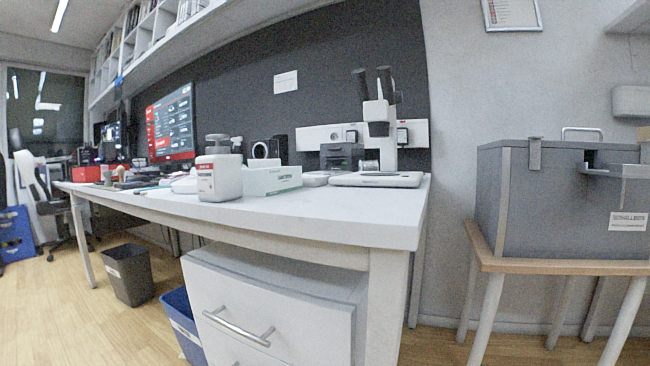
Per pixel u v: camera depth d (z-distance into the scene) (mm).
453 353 791
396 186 477
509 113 769
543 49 664
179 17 1136
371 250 246
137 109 1995
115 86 1700
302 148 1106
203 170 358
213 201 359
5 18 1150
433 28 845
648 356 449
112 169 1195
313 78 1106
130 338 813
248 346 411
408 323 984
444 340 877
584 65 598
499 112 787
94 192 684
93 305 983
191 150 1123
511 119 769
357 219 246
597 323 602
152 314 1025
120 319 927
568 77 637
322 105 1103
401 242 220
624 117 550
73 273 1285
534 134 735
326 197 394
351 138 962
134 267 1070
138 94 1969
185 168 1596
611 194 303
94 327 817
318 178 543
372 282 250
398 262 235
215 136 360
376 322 253
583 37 578
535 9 638
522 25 679
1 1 979
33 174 1295
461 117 856
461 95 844
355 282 377
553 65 658
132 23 1476
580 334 671
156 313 1040
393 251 236
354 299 326
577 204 399
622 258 347
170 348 811
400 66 925
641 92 472
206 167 354
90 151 1199
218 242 573
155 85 1786
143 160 1583
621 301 590
